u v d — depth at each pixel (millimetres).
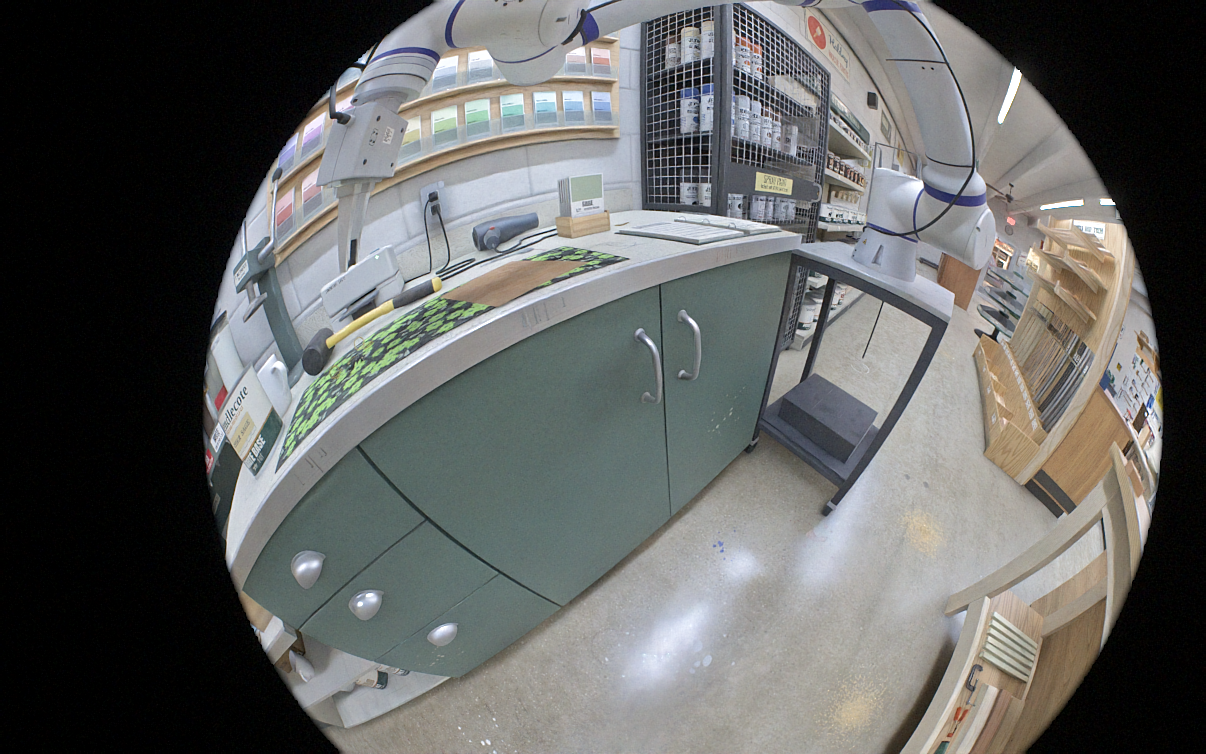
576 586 707
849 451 905
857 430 927
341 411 152
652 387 533
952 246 383
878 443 727
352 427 161
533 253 462
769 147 817
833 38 707
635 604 815
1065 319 697
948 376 1782
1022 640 275
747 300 620
